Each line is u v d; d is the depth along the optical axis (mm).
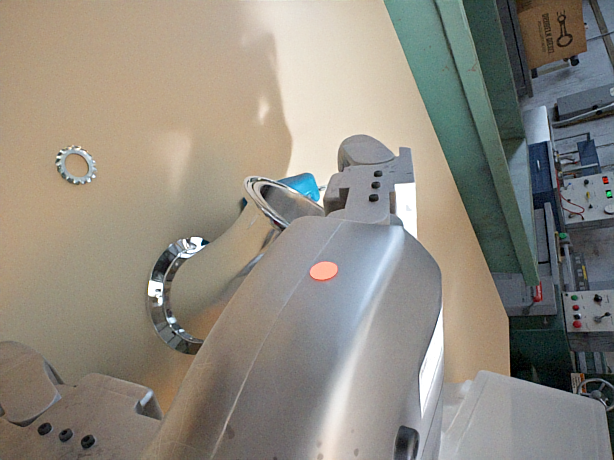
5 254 158
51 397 101
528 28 1515
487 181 854
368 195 111
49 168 176
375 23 544
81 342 177
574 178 4093
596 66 5459
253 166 290
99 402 97
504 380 515
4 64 166
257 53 313
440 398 104
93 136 194
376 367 66
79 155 187
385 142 514
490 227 949
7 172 162
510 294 2197
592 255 3815
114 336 189
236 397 63
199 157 249
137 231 207
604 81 5204
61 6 190
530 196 1183
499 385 501
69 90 187
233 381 65
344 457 58
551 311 2094
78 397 100
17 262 161
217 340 73
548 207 3445
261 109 308
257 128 300
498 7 1489
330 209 124
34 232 167
